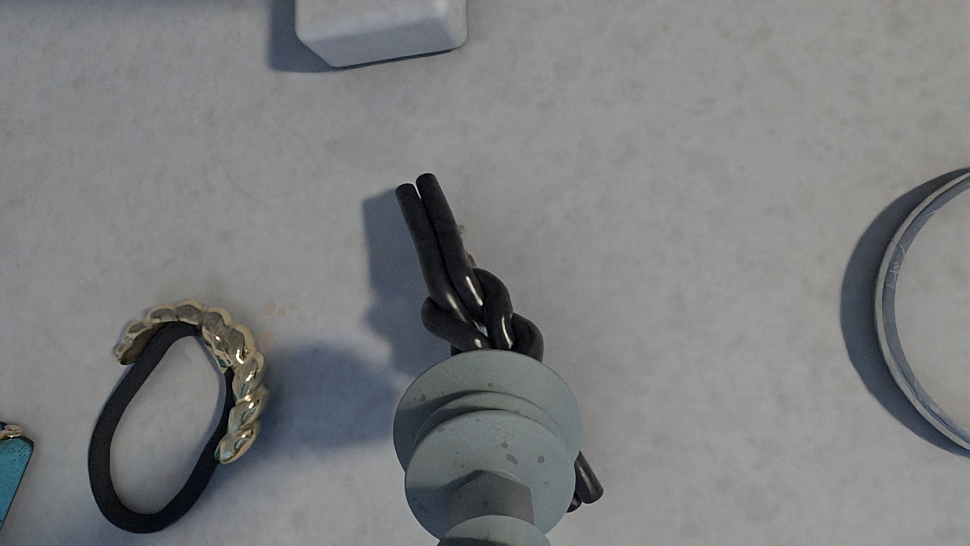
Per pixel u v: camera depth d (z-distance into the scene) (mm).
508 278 164
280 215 183
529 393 100
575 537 153
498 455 89
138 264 194
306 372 176
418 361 168
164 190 195
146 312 192
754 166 151
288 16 189
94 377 194
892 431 138
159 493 184
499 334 137
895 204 142
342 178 179
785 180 149
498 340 137
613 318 156
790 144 149
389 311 171
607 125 161
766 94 152
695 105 156
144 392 189
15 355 203
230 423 166
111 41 206
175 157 195
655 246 155
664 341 152
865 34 148
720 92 155
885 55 146
